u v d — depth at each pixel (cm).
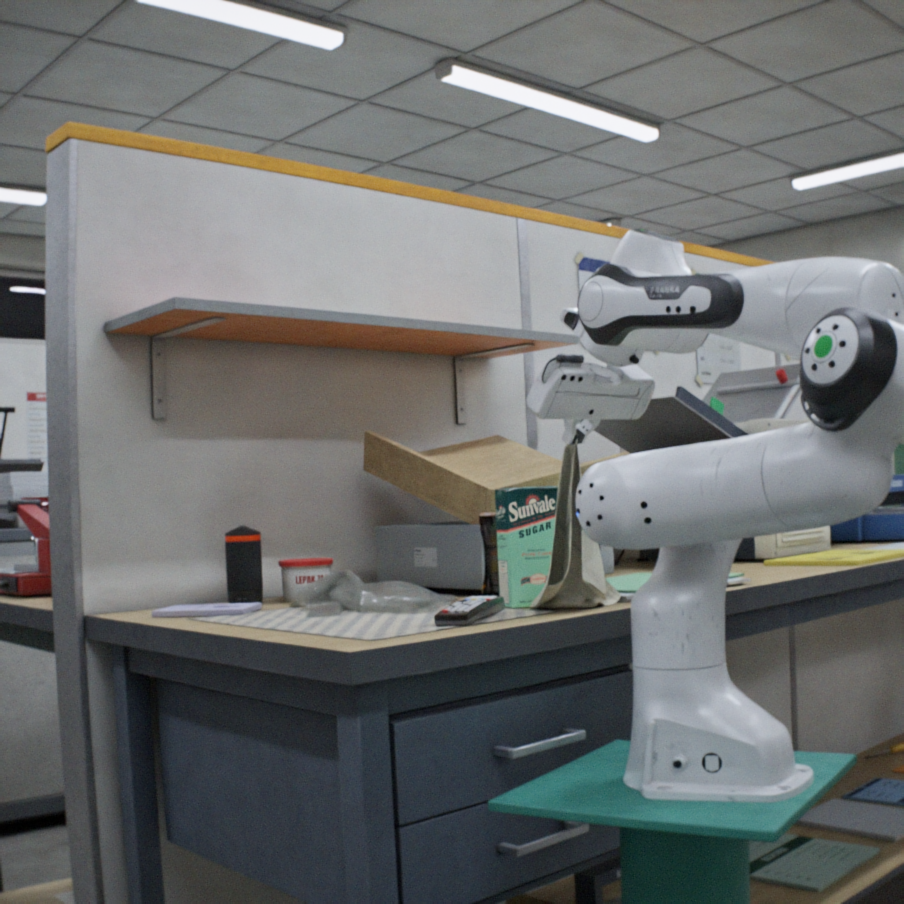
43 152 465.7
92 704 175.3
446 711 136.2
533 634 142.6
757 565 223.1
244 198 202.2
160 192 190.3
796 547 234.9
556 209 619.9
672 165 540.3
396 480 200.8
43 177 503.0
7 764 338.9
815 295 113.0
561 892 216.8
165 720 171.8
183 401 191.1
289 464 205.3
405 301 227.2
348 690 128.0
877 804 273.2
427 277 231.7
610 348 147.9
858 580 202.7
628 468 123.6
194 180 195.2
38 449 605.3
